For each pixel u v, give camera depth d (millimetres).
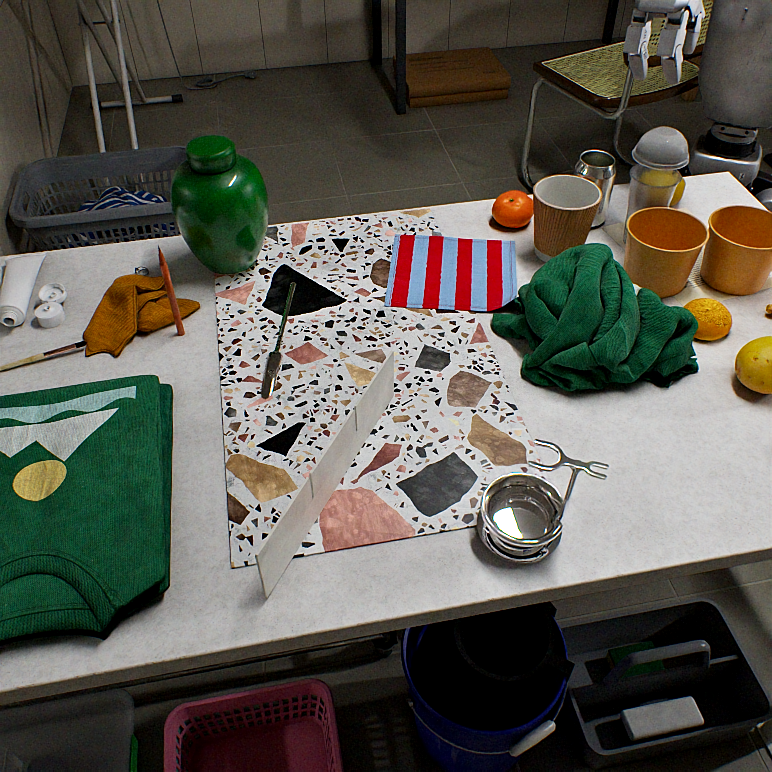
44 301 1139
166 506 868
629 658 1386
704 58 1422
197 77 3681
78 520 835
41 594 782
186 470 929
